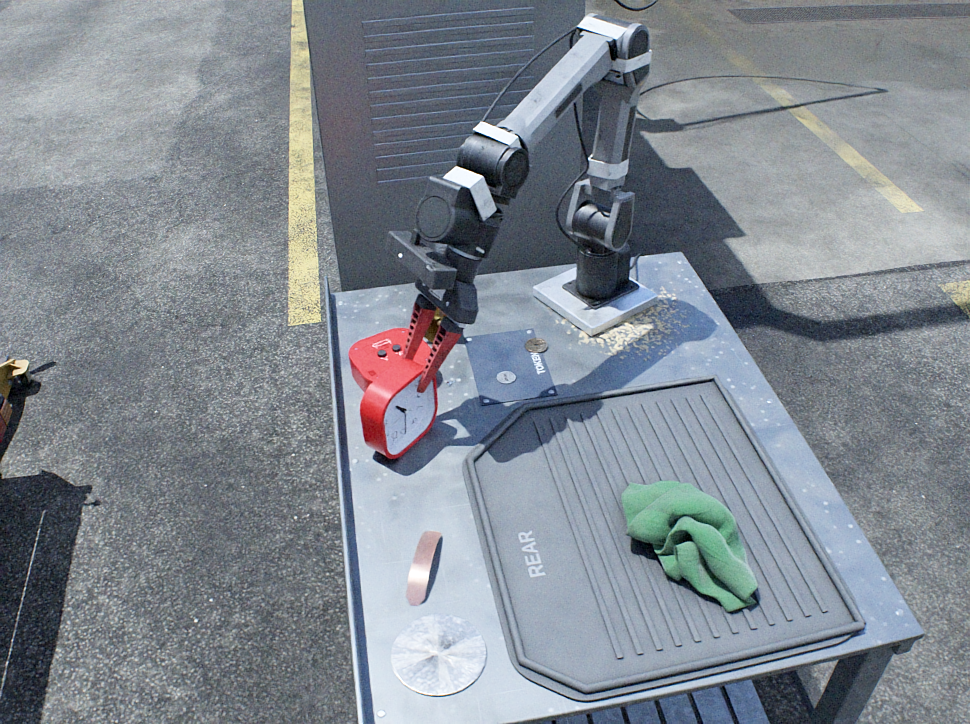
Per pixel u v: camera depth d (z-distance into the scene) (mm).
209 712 1676
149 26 5272
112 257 3061
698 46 4566
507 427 1185
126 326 2723
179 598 1899
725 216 3125
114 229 3221
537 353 1321
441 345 1102
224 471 2209
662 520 983
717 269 2854
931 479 2087
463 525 1066
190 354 2596
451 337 1100
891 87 4105
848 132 3685
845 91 4059
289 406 2398
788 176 3362
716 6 5149
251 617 1857
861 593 956
